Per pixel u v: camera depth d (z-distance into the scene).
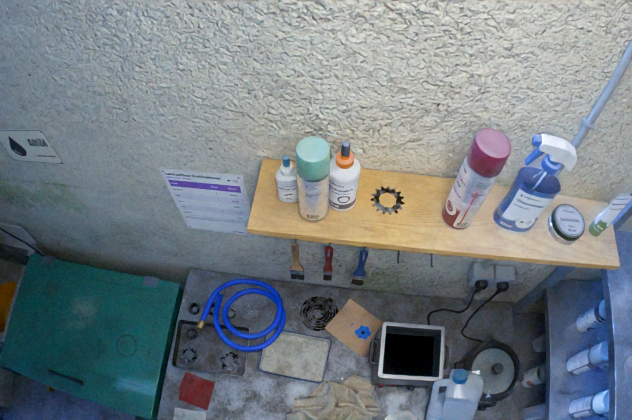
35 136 0.914
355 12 0.576
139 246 1.441
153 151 0.936
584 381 1.068
